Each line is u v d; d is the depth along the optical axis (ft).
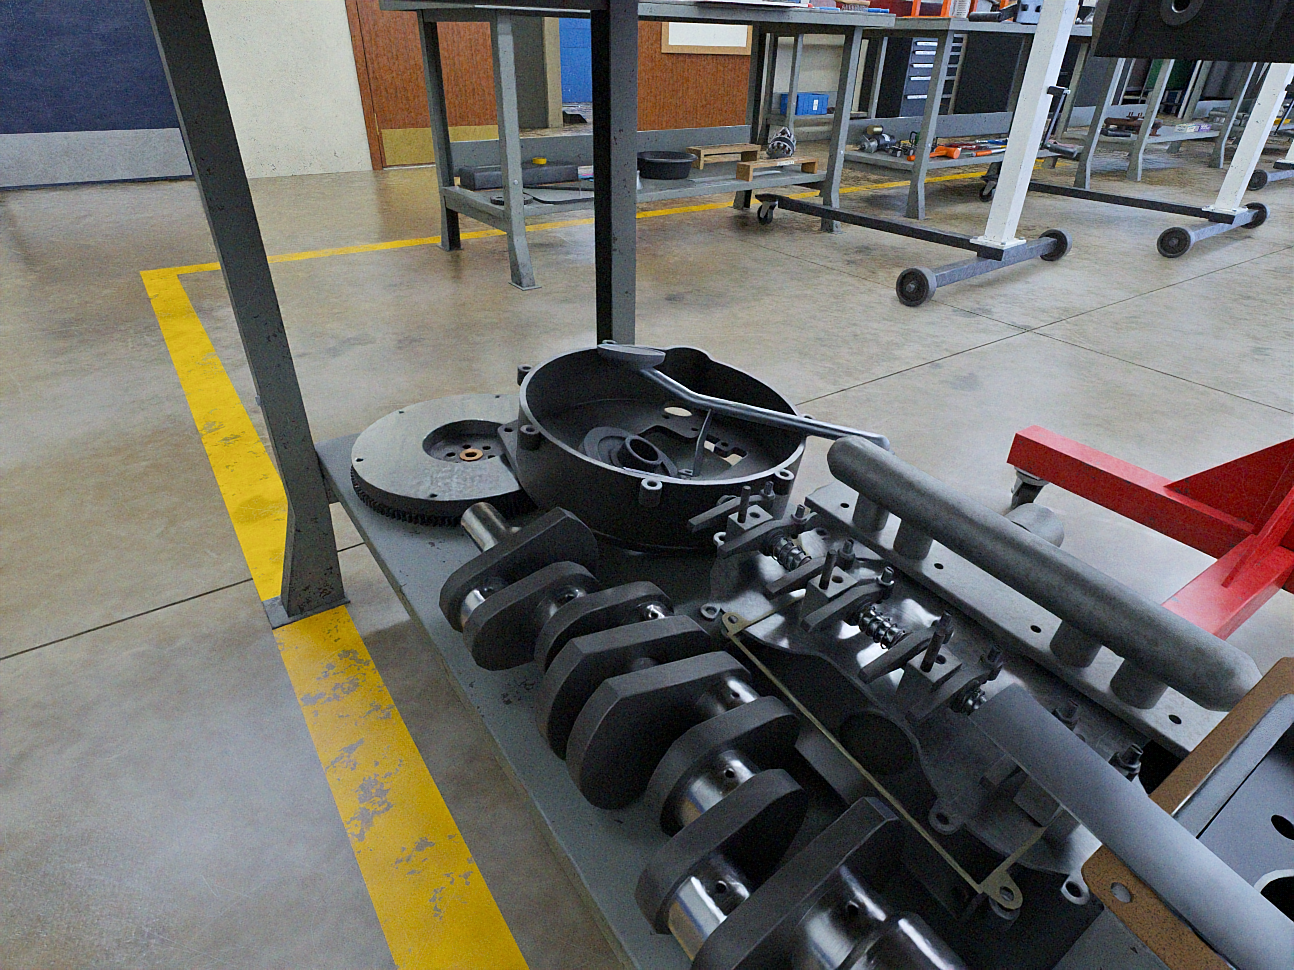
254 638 3.373
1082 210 12.808
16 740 2.865
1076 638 1.889
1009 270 9.248
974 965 1.511
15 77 11.544
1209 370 6.491
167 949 2.230
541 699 1.738
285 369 2.974
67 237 9.588
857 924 1.281
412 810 2.644
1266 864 1.206
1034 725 1.226
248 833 2.557
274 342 2.905
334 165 14.368
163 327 6.810
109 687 3.105
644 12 7.478
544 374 3.070
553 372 3.132
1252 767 1.241
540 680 2.151
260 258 2.747
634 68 3.265
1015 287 8.598
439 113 8.736
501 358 6.353
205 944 2.244
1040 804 1.595
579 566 2.113
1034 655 1.984
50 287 7.765
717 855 1.405
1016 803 1.659
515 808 2.663
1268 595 3.156
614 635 1.792
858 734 2.009
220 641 3.352
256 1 12.587
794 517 2.253
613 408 3.390
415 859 2.488
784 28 10.444
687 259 9.349
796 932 1.314
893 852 1.469
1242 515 3.425
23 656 3.245
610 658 1.755
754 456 3.212
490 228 10.586
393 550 2.673
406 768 2.794
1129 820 1.112
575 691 1.733
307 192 12.601
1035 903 1.623
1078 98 23.229
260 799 2.670
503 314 7.352
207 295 7.655
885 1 11.062
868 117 20.206
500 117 7.368
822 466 4.863
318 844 2.528
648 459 2.982
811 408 5.629
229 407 5.410
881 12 9.643
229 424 5.179
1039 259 9.765
